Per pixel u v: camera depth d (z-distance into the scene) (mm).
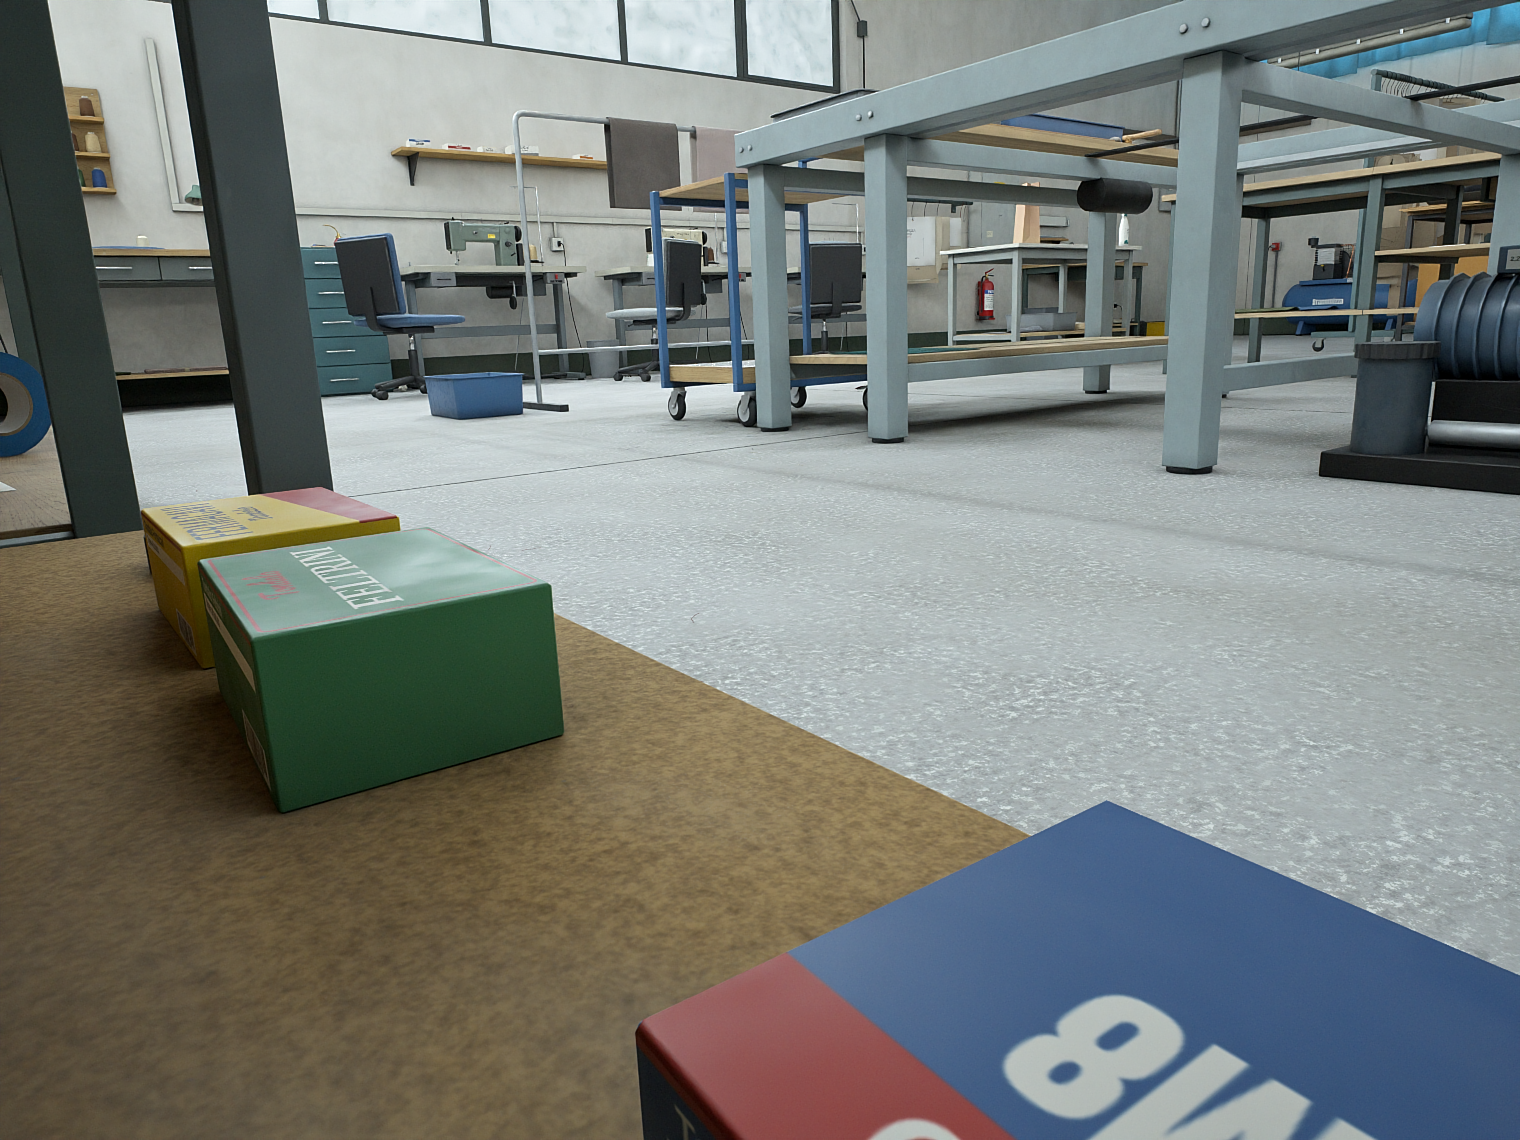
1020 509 1733
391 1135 142
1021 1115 84
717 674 969
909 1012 97
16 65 682
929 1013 97
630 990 171
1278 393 3831
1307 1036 91
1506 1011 94
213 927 194
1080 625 1077
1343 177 4350
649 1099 97
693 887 202
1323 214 10980
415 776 258
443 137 6798
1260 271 5591
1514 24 9267
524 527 1744
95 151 5575
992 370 2951
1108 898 114
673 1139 93
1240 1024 93
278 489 614
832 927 187
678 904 196
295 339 606
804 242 3867
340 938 189
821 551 1473
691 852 215
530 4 7112
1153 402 3651
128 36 5659
